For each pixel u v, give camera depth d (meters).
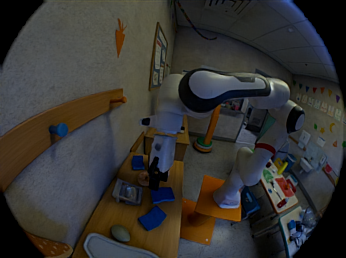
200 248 0.552
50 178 0.133
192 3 0.769
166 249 0.208
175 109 0.283
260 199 0.994
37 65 0.068
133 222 0.293
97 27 0.175
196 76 0.180
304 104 1.096
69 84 0.177
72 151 0.223
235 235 0.613
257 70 1.691
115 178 0.472
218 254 0.450
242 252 0.381
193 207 1.016
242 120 2.325
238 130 2.461
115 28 0.250
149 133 1.027
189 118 2.521
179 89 0.210
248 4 0.387
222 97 0.181
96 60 0.243
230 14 0.757
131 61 0.468
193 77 0.181
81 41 0.154
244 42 1.455
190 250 0.541
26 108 0.071
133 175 0.516
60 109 0.157
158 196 0.403
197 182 1.392
